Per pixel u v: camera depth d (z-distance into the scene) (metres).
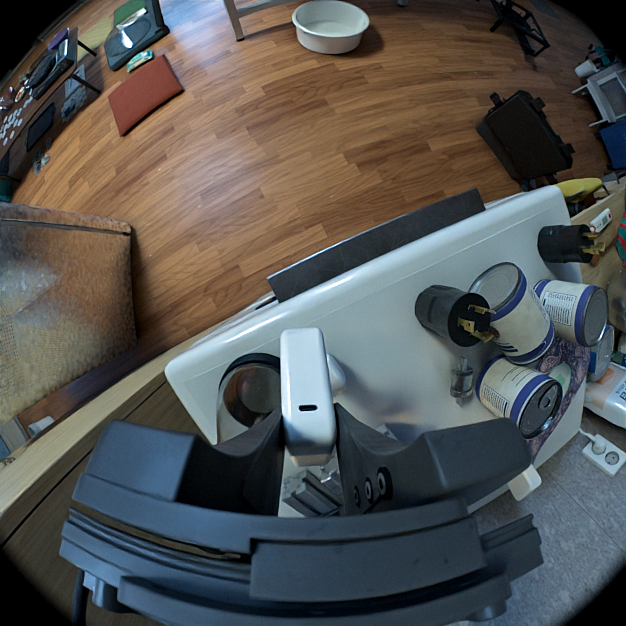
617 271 0.319
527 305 0.200
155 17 0.591
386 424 0.301
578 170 1.030
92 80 0.782
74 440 0.184
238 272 1.107
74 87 0.762
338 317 0.272
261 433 0.087
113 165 0.955
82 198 0.972
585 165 1.019
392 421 0.301
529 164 0.824
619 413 0.263
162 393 0.365
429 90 0.950
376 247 0.284
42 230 0.478
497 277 0.236
